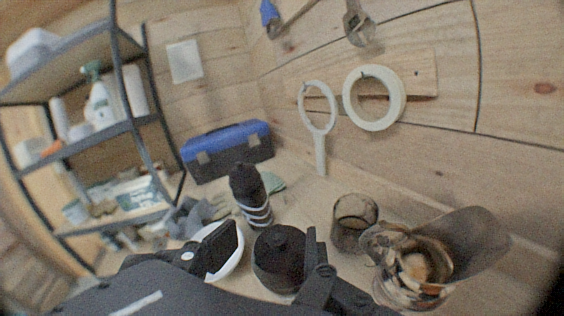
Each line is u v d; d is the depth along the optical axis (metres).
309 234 0.079
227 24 0.746
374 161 0.279
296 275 0.083
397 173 0.226
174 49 0.654
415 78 0.145
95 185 0.463
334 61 0.306
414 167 0.188
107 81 0.440
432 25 0.102
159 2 0.552
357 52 0.241
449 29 0.084
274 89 0.670
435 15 0.092
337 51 0.286
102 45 0.327
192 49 0.695
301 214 0.315
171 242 0.267
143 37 0.560
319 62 0.352
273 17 0.355
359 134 0.305
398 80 0.154
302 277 0.083
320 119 0.430
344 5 0.216
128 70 0.474
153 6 0.543
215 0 0.683
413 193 0.185
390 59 0.172
